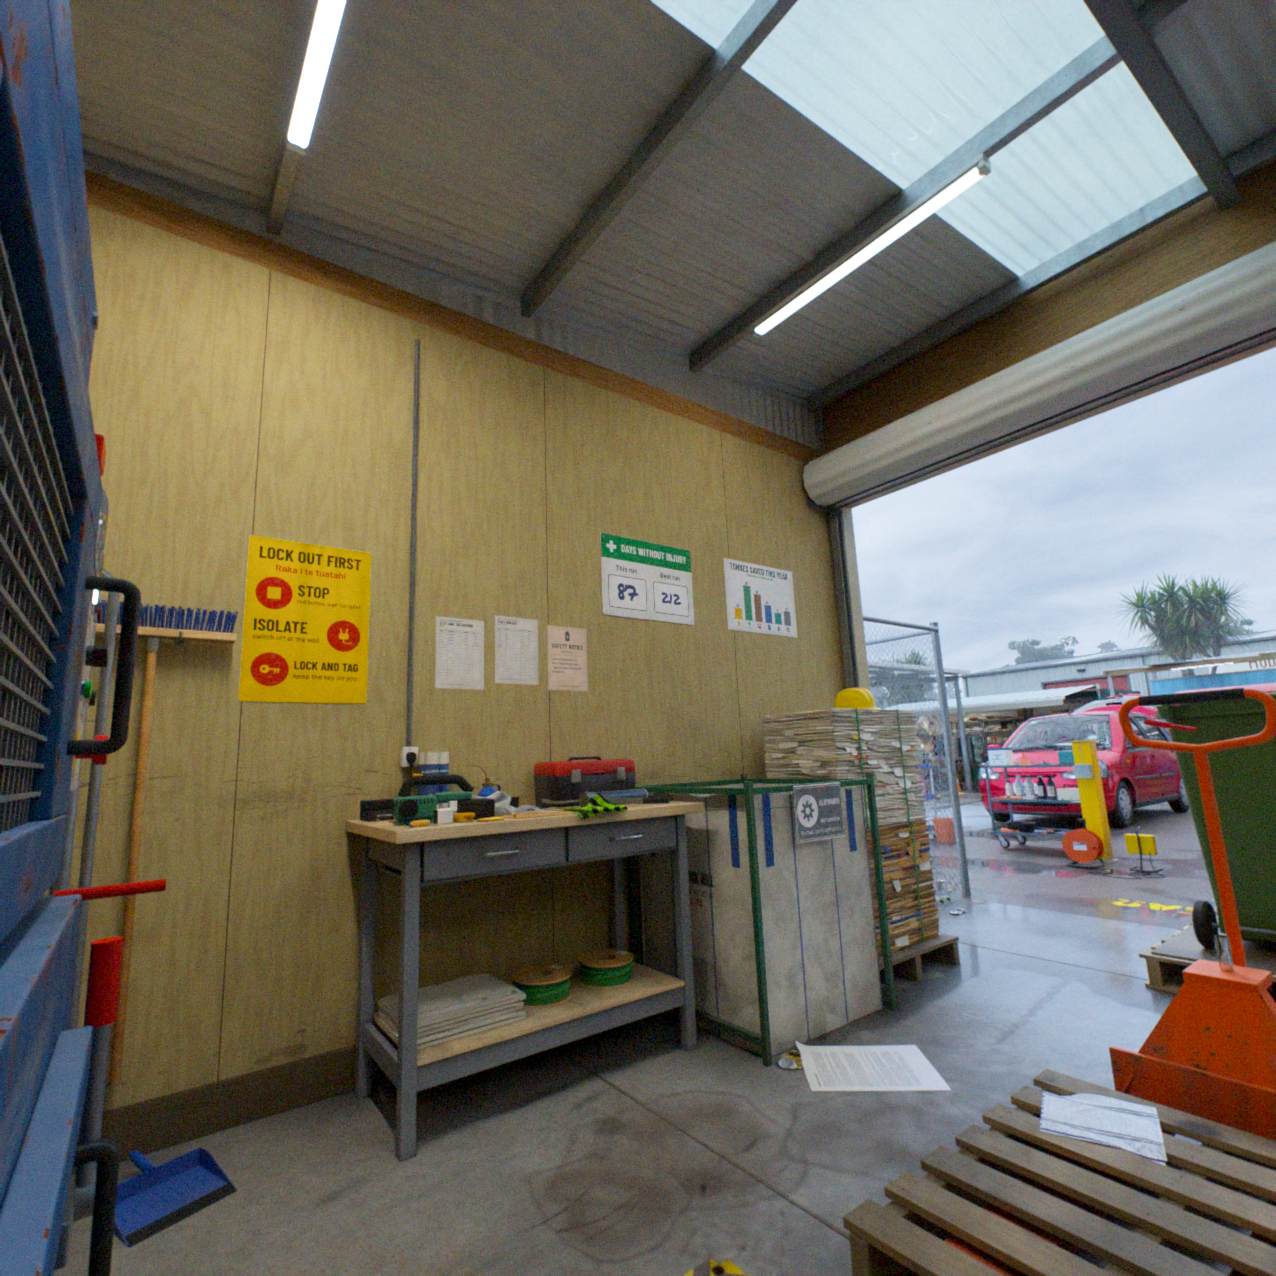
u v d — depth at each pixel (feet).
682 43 6.907
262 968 7.044
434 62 6.855
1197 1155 4.923
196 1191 5.596
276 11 6.227
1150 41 6.790
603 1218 5.109
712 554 12.204
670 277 10.494
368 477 8.611
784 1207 5.153
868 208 9.461
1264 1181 4.599
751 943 8.010
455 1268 4.650
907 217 9.024
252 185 8.070
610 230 9.415
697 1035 8.431
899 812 10.957
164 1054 6.450
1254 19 7.174
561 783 8.649
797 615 13.381
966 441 11.471
